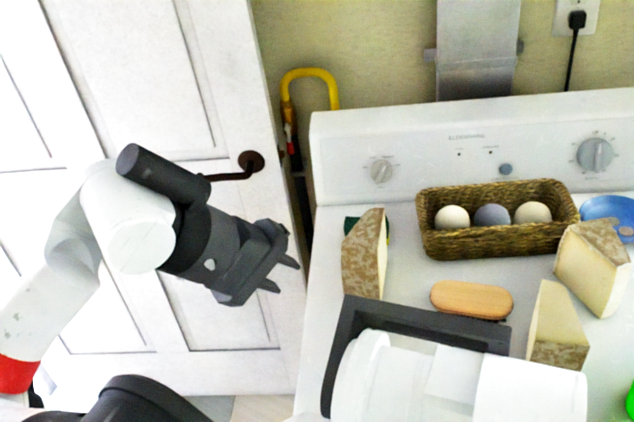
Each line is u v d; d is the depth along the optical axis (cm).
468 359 29.1
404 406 27.8
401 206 121.9
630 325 92.6
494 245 104.2
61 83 125.3
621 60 124.1
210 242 61.9
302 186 146.6
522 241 103.5
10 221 153.0
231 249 64.2
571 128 112.4
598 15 118.5
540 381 26.6
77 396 205.6
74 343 186.0
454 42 117.0
